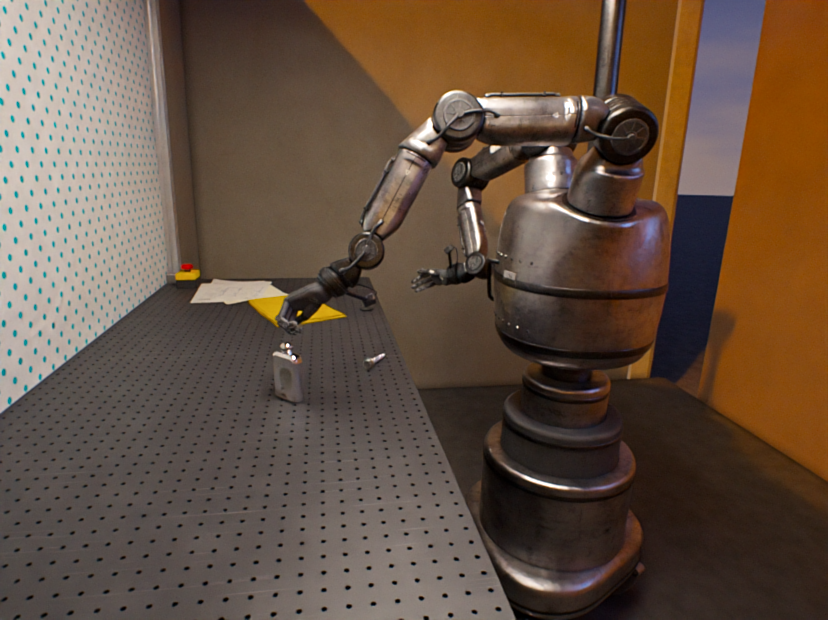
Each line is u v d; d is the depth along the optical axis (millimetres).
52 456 771
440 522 651
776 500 1957
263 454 795
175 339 1301
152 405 945
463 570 573
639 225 1048
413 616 511
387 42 2402
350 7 2338
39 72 1037
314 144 2475
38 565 559
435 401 2758
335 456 794
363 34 2377
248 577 555
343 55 2388
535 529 1244
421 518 659
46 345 1052
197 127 2376
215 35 2285
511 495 1267
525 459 1273
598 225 1024
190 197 2384
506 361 2946
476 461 2200
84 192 1239
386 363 1174
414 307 2775
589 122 950
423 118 2519
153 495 688
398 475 749
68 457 770
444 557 592
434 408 2678
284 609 516
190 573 558
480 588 548
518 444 1284
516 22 2463
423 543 613
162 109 1764
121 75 1481
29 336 990
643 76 2626
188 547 596
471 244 1526
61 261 1122
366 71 2422
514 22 2462
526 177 1306
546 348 1136
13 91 946
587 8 2494
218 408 940
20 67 969
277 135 2439
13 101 946
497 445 1373
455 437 2393
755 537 1753
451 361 2894
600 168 995
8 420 873
